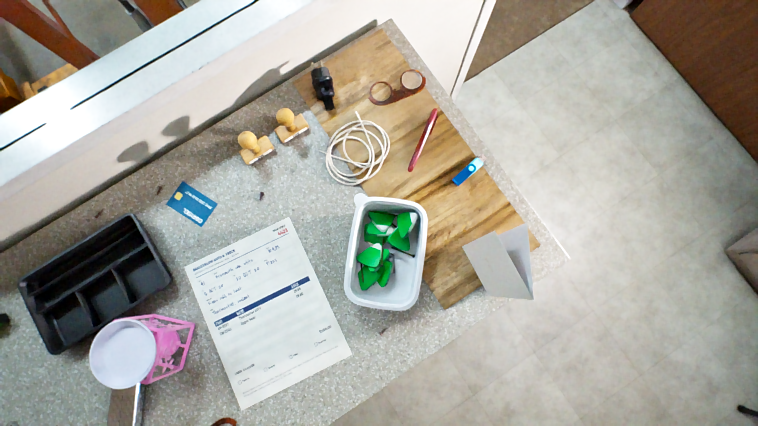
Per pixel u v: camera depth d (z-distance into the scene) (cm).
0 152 62.0
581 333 159.1
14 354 69.8
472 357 158.4
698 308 159.7
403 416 155.2
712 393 154.2
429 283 70.1
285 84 77.6
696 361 156.3
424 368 158.1
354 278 70.0
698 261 162.9
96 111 62.9
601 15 183.0
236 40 64.5
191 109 72.2
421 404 155.8
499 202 72.3
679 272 162.3
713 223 165.5
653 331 158.6
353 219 66.1
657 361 156.6
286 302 70.2
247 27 64.8
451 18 98.8
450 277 70.2
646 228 165.7
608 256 164.1
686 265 162.8
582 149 172.2
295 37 71.4
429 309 69.6
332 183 73.9
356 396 67.4
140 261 71.9
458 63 127.6
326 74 73.4
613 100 175.8
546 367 157.2
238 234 72.7
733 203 166.7
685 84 176.3
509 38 182.1
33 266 72.5
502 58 181.7
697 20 157.6
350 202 73.2
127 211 73.9
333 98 76.5
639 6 175.2
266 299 70.4
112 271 69.3
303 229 72.5
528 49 180.9
